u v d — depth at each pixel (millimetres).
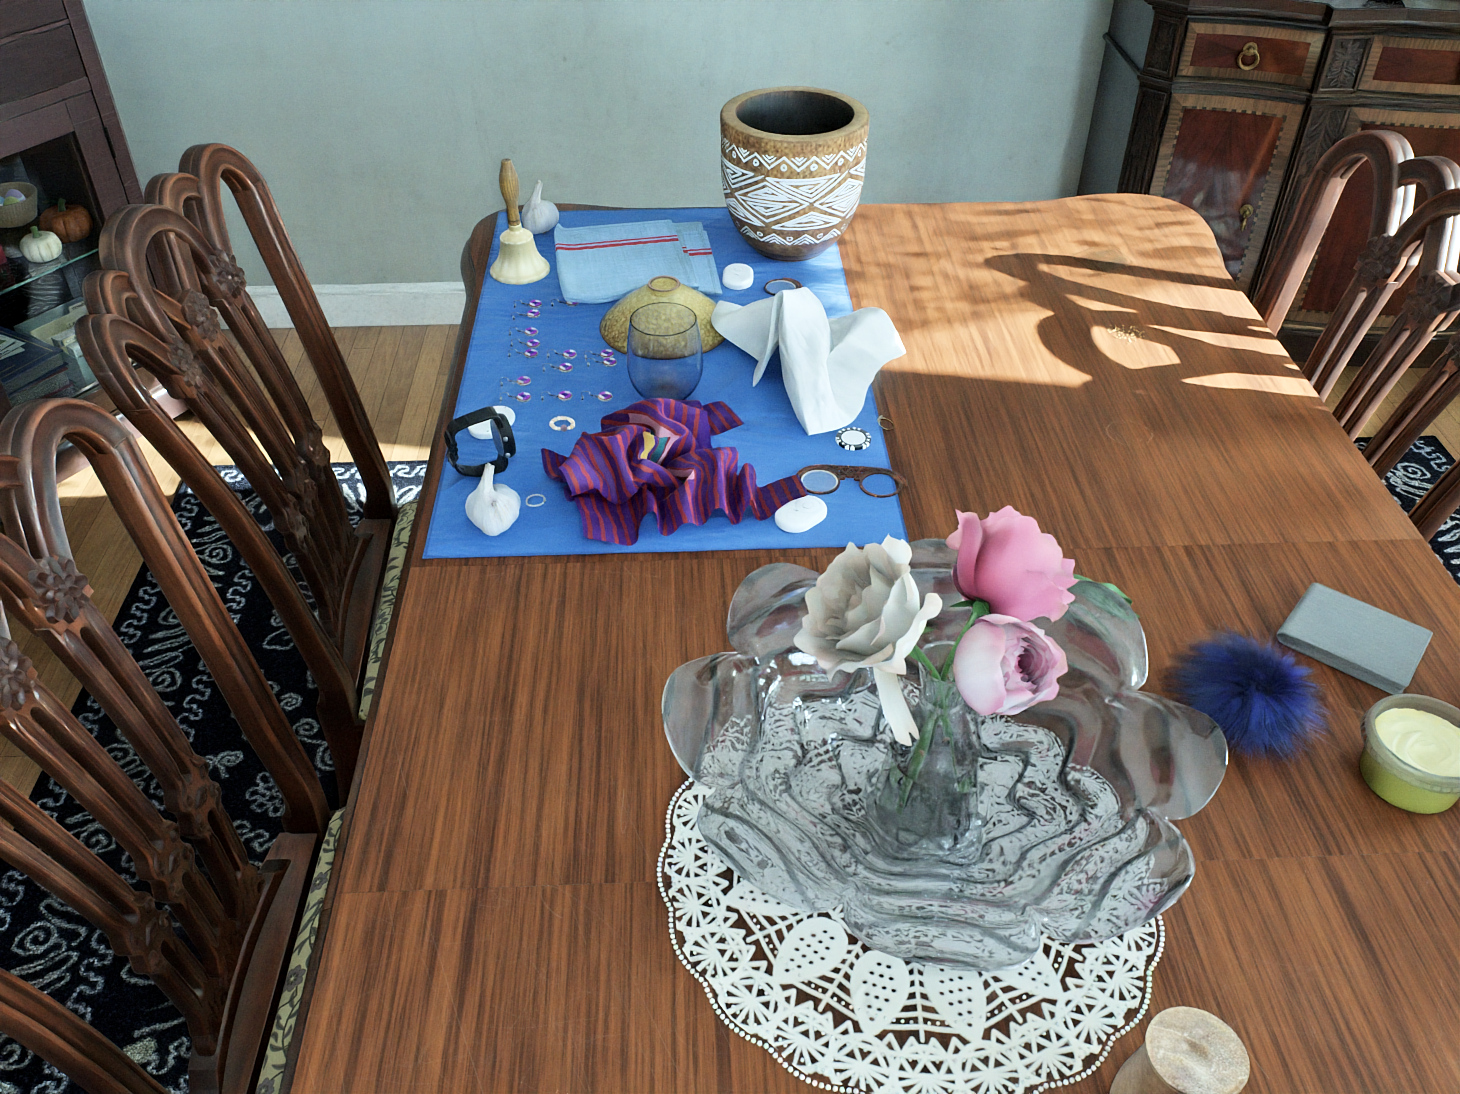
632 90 2787
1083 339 1585
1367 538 1282
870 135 2880
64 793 1989
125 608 2322
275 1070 1175
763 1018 874
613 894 953
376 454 1793
